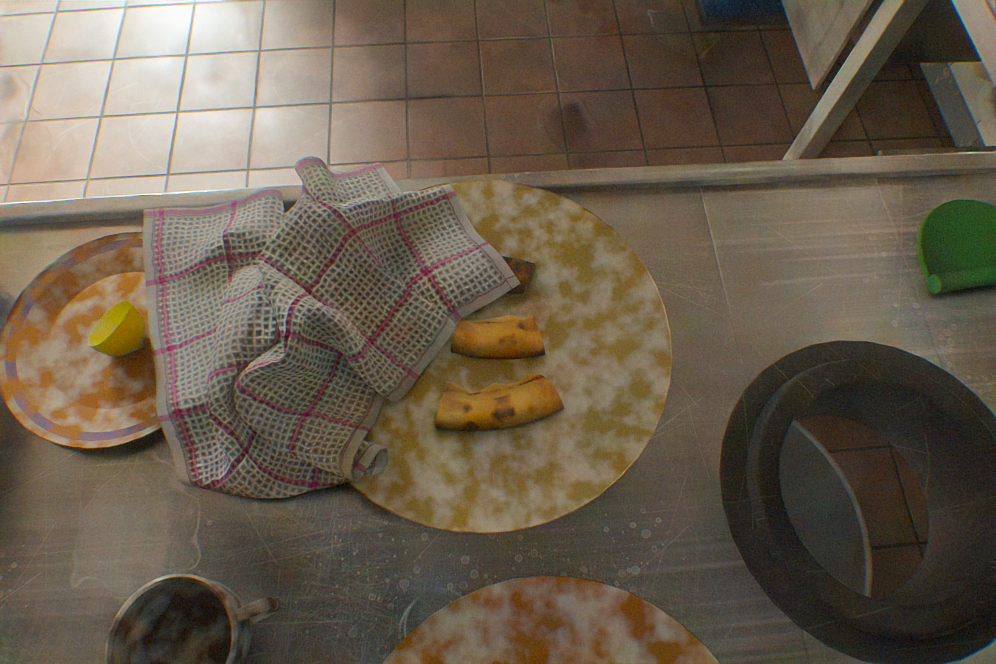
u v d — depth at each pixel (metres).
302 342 0.512
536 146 1.758
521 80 1.848
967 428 0.544
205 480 0.521
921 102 1.847
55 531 0.514
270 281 0.521
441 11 1.949
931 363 0.579
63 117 1.775
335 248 0.548
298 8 1.947
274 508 0.524
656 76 1.863
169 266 0.591
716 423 0.558
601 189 0.644
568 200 0.624
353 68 1.856
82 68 1.844
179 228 0.603
